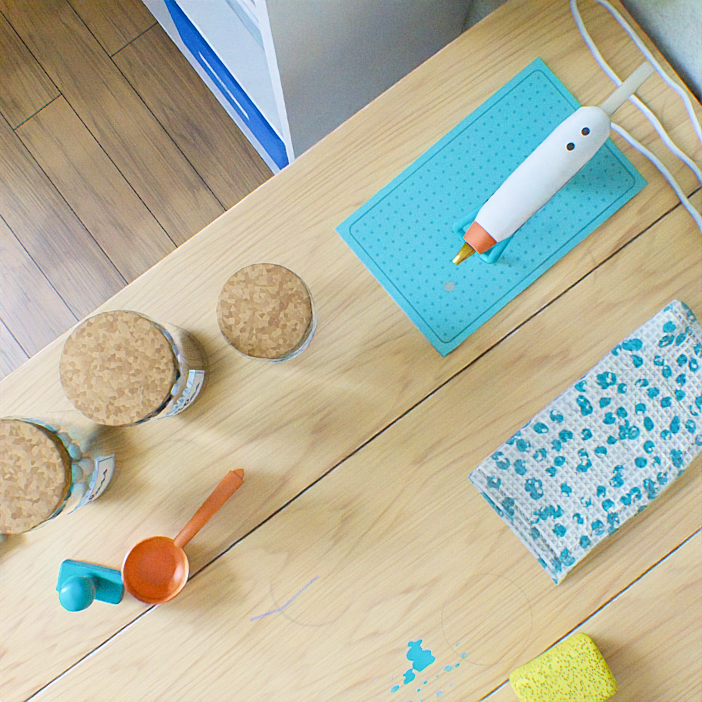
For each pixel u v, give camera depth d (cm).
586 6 63.7
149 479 62.3
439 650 61.9
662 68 63.0
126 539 62.1
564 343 62.7
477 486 61.9
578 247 63.0
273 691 61.7
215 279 62.9
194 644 61.9
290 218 63.0
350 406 62.5
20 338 138.7
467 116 63.1
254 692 61.7
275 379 62.6
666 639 61.9
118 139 140.0
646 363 62.1
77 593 56.1
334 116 90.9
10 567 62.0
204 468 62.3
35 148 139.9
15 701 61.7
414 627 61.9
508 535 62.2
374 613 62.0
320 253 63.0
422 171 62.9
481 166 62.9
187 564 60.0
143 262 139.2
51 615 61.9
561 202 62.8
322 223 63.0
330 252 63.0
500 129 63.0
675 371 62.1
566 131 51.1
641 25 65.6
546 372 62.7
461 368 62.7
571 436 61.9
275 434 62.4
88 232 139.4
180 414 62.5
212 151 139.9
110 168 139.8
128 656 61.8
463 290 62.6
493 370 62.7
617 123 63.4
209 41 96.0
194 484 62.3
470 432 62.5
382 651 61.9
